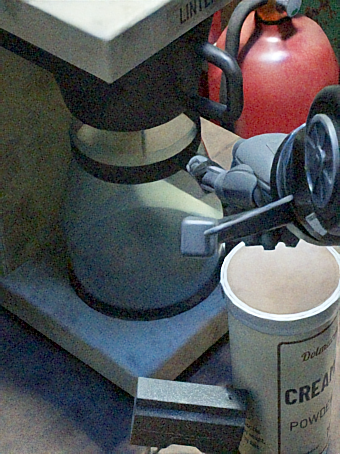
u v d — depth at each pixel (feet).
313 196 2.091
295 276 3.018
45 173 3.640
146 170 3.284
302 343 2.980
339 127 1.986
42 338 3.694
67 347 3.582
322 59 4.637
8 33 3.059
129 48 2.846
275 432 3.169
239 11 4.473
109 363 3.459
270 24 4.611
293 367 3.024
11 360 3.638
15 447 3.406
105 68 2.835
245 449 3.284
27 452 3.392
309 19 4.746
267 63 4.574
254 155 2.525
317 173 2.061
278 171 2.318
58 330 3.570
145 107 3.158
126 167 3.278
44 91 3.506
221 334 3.593
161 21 2.894
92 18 2.826
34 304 3.618
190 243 2.166
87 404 3.503
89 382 3.561
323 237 2.233
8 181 3.535
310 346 2.996
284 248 3.091
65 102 3.287
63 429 3.443
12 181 3.547
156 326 3.504
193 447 3.371
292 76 4.576
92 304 3.566
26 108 3.477
